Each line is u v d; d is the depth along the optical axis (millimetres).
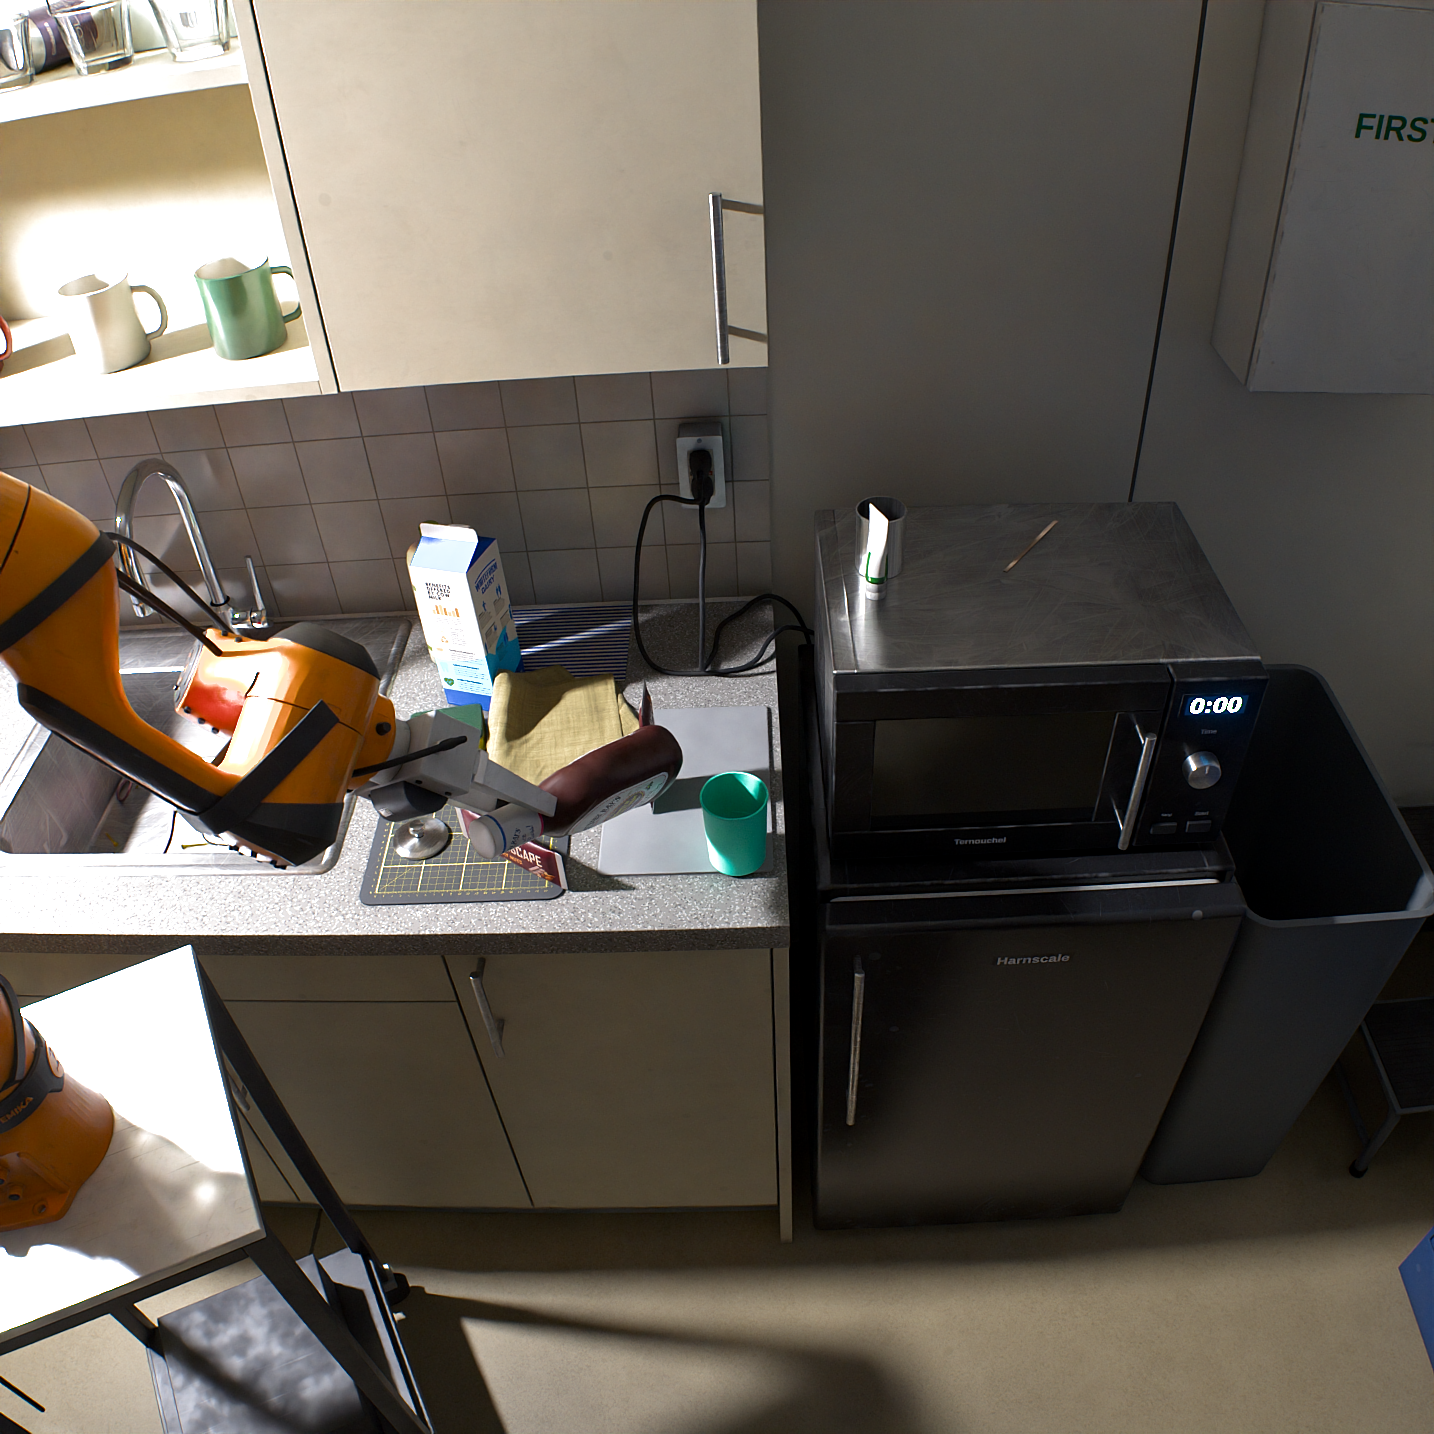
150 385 1216
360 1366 1229
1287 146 1209
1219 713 1275
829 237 1416
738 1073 1565
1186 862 1413
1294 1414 1636
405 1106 1629
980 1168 1755
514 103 1014
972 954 1399
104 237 1357
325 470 1610
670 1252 1918
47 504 726
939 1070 1567
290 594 1747
